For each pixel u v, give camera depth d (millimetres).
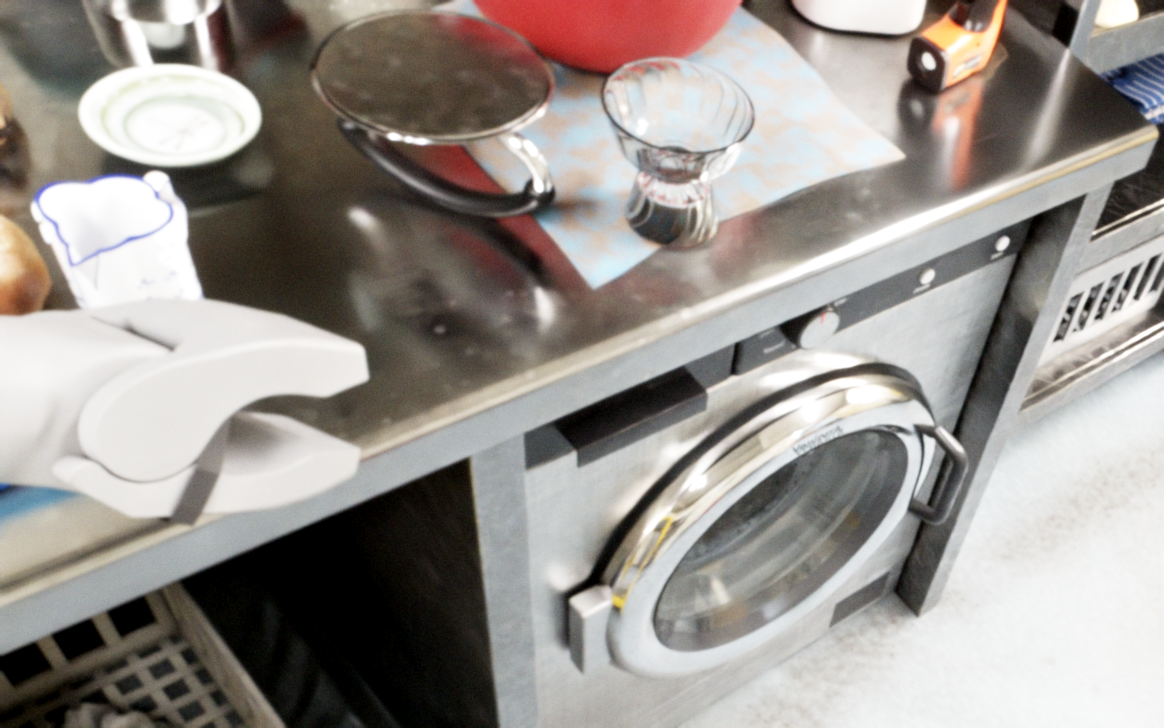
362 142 841
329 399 755
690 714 1642
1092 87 1207
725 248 930
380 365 780
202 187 817
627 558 1171
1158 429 2272
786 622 1513
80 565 657
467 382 792
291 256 807
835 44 1120
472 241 860
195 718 1474
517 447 886
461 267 844
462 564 997
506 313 833
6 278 694
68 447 487
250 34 909
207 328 535
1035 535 2040
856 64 1113
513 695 1146
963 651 1867
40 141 799
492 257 858
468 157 905
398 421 760
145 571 688
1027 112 1150
